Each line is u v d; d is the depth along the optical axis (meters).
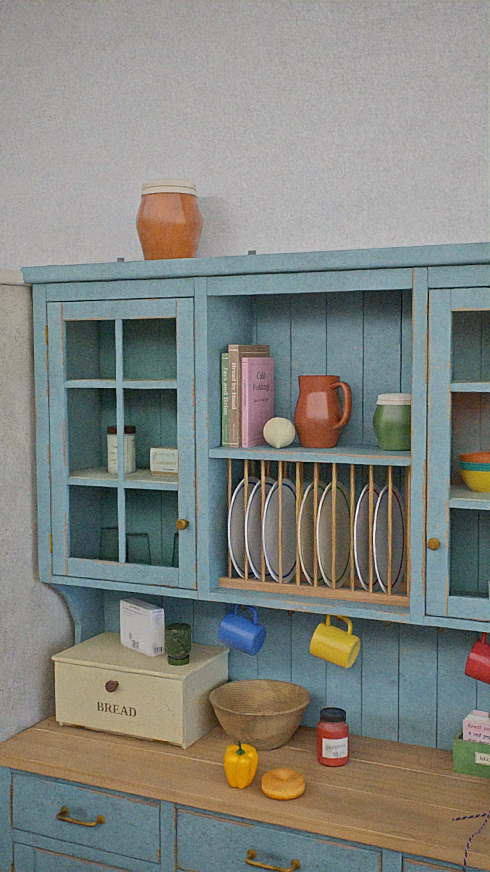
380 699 2.409
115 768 2.254
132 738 2.431
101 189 2.667
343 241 2.387
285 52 2.415
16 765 2.323
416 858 1.938
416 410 2.049
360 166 2.355
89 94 2.661
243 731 2.315
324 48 2.372
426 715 2.362
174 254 2.362
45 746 2.384
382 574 2.207
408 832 1.946
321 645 2.241
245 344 2.445
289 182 2.435
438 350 2.021
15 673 2.467
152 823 2.196
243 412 2.302
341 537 2.354
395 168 2.320
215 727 2.500
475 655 2.097
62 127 2.706
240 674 2.569
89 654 2.503
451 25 2.241
